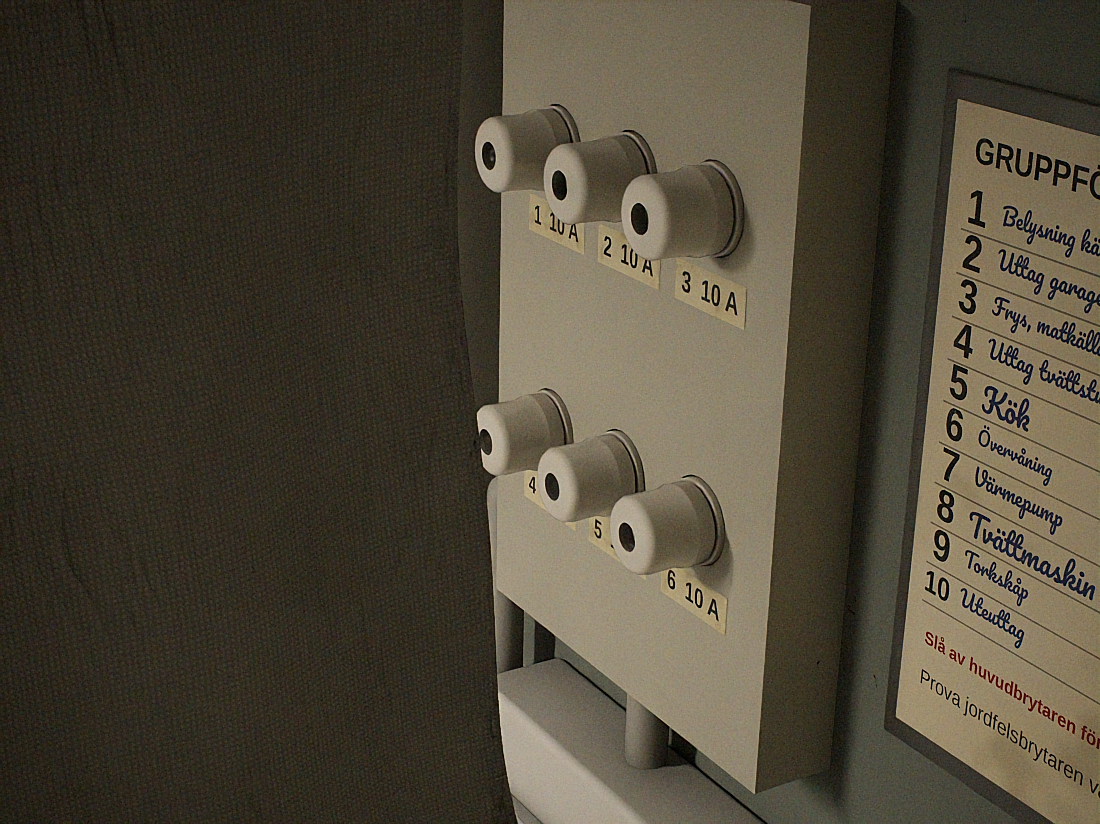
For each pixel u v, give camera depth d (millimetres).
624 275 825
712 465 789
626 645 877
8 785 415
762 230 731
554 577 928
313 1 396
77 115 376
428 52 417
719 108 742
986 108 666
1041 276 656
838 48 695
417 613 471
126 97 379
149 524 409
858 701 797
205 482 411
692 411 796
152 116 382
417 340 443
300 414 427
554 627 937
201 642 425
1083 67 628
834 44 694
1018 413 677
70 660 415
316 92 402
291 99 399
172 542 413
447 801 500
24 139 374
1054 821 696
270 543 428
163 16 379
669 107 772
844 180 718
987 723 721
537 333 902
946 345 705
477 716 493
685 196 730
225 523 417
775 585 769
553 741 938
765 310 738
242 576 424
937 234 700
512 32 874
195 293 397
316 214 414
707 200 734
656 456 827
